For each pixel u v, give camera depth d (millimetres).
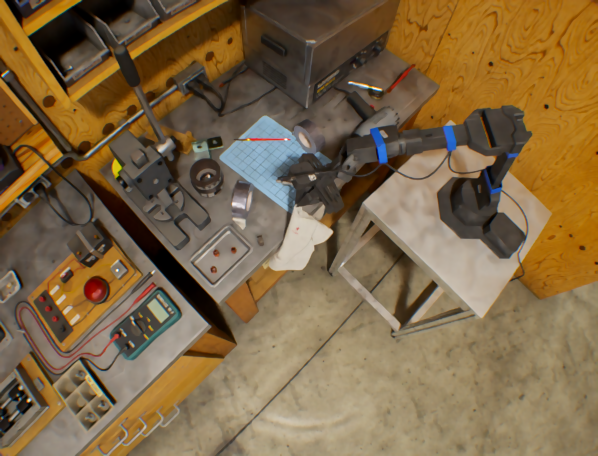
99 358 798
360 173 1791
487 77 1177
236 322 1718
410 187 1069
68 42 670
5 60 605
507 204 1065
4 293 833
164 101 1111
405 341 1711
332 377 1640
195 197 1051
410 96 1227
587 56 839
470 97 1300
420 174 1088
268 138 1125
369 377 1644
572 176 1165
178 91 1129
